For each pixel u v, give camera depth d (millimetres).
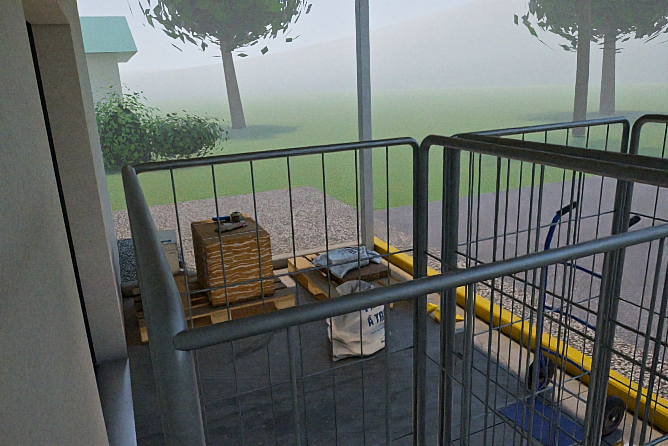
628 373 3179
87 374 1162
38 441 596
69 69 3012
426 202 1311
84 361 1147
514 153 977
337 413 2898
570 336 3646
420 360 1440
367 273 4351
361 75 4827
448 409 1484
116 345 3524
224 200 8185
